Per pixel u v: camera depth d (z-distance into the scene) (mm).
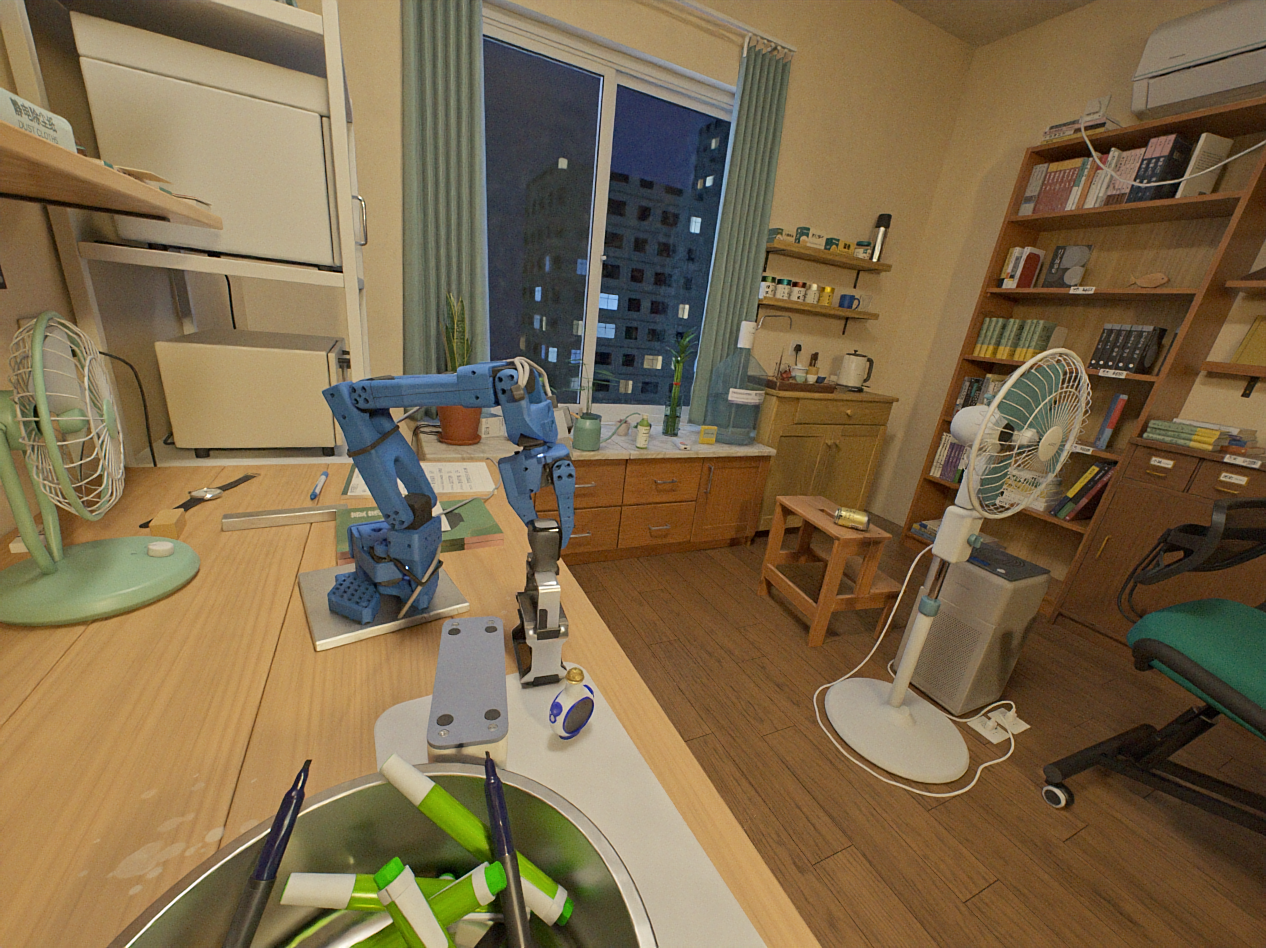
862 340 3081
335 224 892
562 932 258
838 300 2891
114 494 490
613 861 231
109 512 687
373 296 1919
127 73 729
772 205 2499
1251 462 1656
